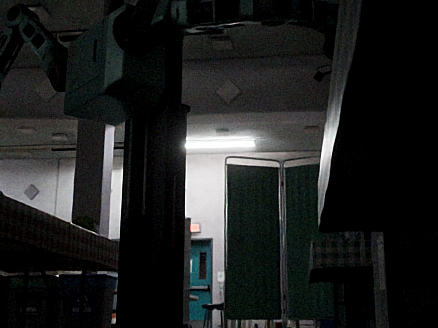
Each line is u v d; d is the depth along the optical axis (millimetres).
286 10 1467
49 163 15257
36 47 2081
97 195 9113
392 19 857
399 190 1990
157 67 1758
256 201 5421
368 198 1908
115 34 1683
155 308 1674
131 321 1733
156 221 1734
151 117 1832
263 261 5308
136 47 1684
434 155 1565
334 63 1035
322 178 1673
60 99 9579
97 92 1700
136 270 1756
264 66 9311
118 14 1704
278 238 5400
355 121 1133
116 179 14944
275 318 5213
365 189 1976
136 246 1778
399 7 824
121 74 1677
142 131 1858
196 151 14654
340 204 2098
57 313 5281
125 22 1715
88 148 9317
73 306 5076
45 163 15269
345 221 2083
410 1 809
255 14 1481
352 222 2078
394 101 1179
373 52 840
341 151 1433
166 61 1867
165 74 1856
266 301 5235
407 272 2190
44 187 15114
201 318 14111
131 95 1722
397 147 1494
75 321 5050
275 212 5449
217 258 14173
